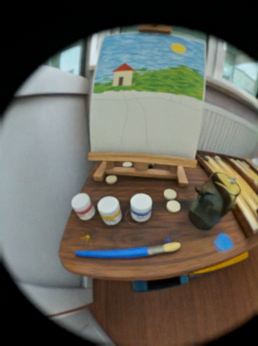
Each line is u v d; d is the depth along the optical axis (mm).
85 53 196
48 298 101
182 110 222
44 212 220
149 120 238
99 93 193
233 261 375
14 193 117
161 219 226
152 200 264
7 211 93
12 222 102
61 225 298
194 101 207
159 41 110
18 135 108
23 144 131
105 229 196
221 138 576
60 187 313
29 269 107
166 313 305
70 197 382
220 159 500
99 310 279
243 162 526
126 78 177
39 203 203
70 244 158
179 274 146
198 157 425
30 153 161
